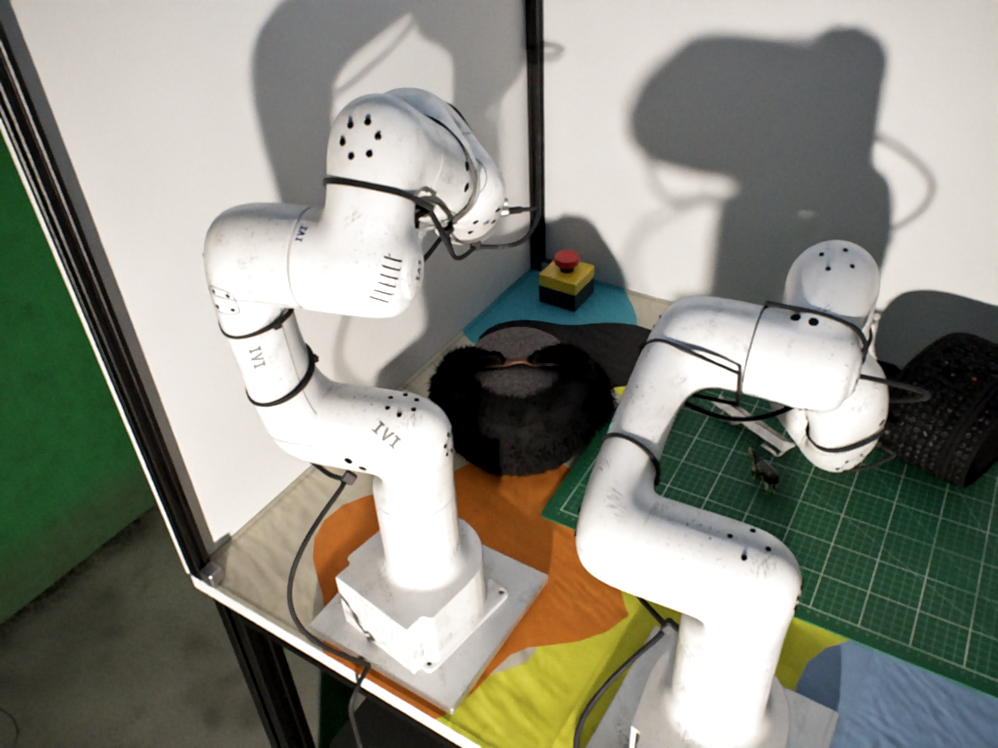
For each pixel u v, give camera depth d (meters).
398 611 0.843
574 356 1.110
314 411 0.774
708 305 0.741
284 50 0.882
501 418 1.050
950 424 0.986
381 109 0.614
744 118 1.172
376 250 0.610
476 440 1.063
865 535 1.002
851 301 0.715
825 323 0.706
